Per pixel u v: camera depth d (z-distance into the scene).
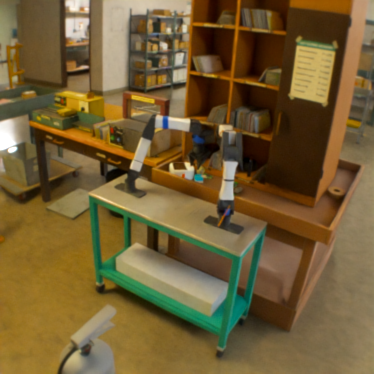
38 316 2.122
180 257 2.491
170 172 2.250
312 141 1.871
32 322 2.071
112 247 2.845
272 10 2.002
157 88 8.516
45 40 8.039
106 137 2.644
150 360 1.909
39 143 3.124
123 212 1.936
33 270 2.511
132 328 2.115
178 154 2.556
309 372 1.857
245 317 2.143
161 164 2.286
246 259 2.507
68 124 2.867
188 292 1.987
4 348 1.863
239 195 2.109
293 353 1.985
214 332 1.894
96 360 1.204
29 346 1.904
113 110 3.472
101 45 7.103
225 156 1.652
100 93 7.579
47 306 2.209
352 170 2.569
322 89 1.742
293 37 1.729
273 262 2.488
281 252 2.598
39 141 3.117
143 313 2.235
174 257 2.483
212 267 2.411
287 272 2.392
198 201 2.025
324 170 1.965
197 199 2.045
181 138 2.670
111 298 2.334
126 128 2.443
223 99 2.409
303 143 1.905
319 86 1.745
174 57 8.507
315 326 2.181
